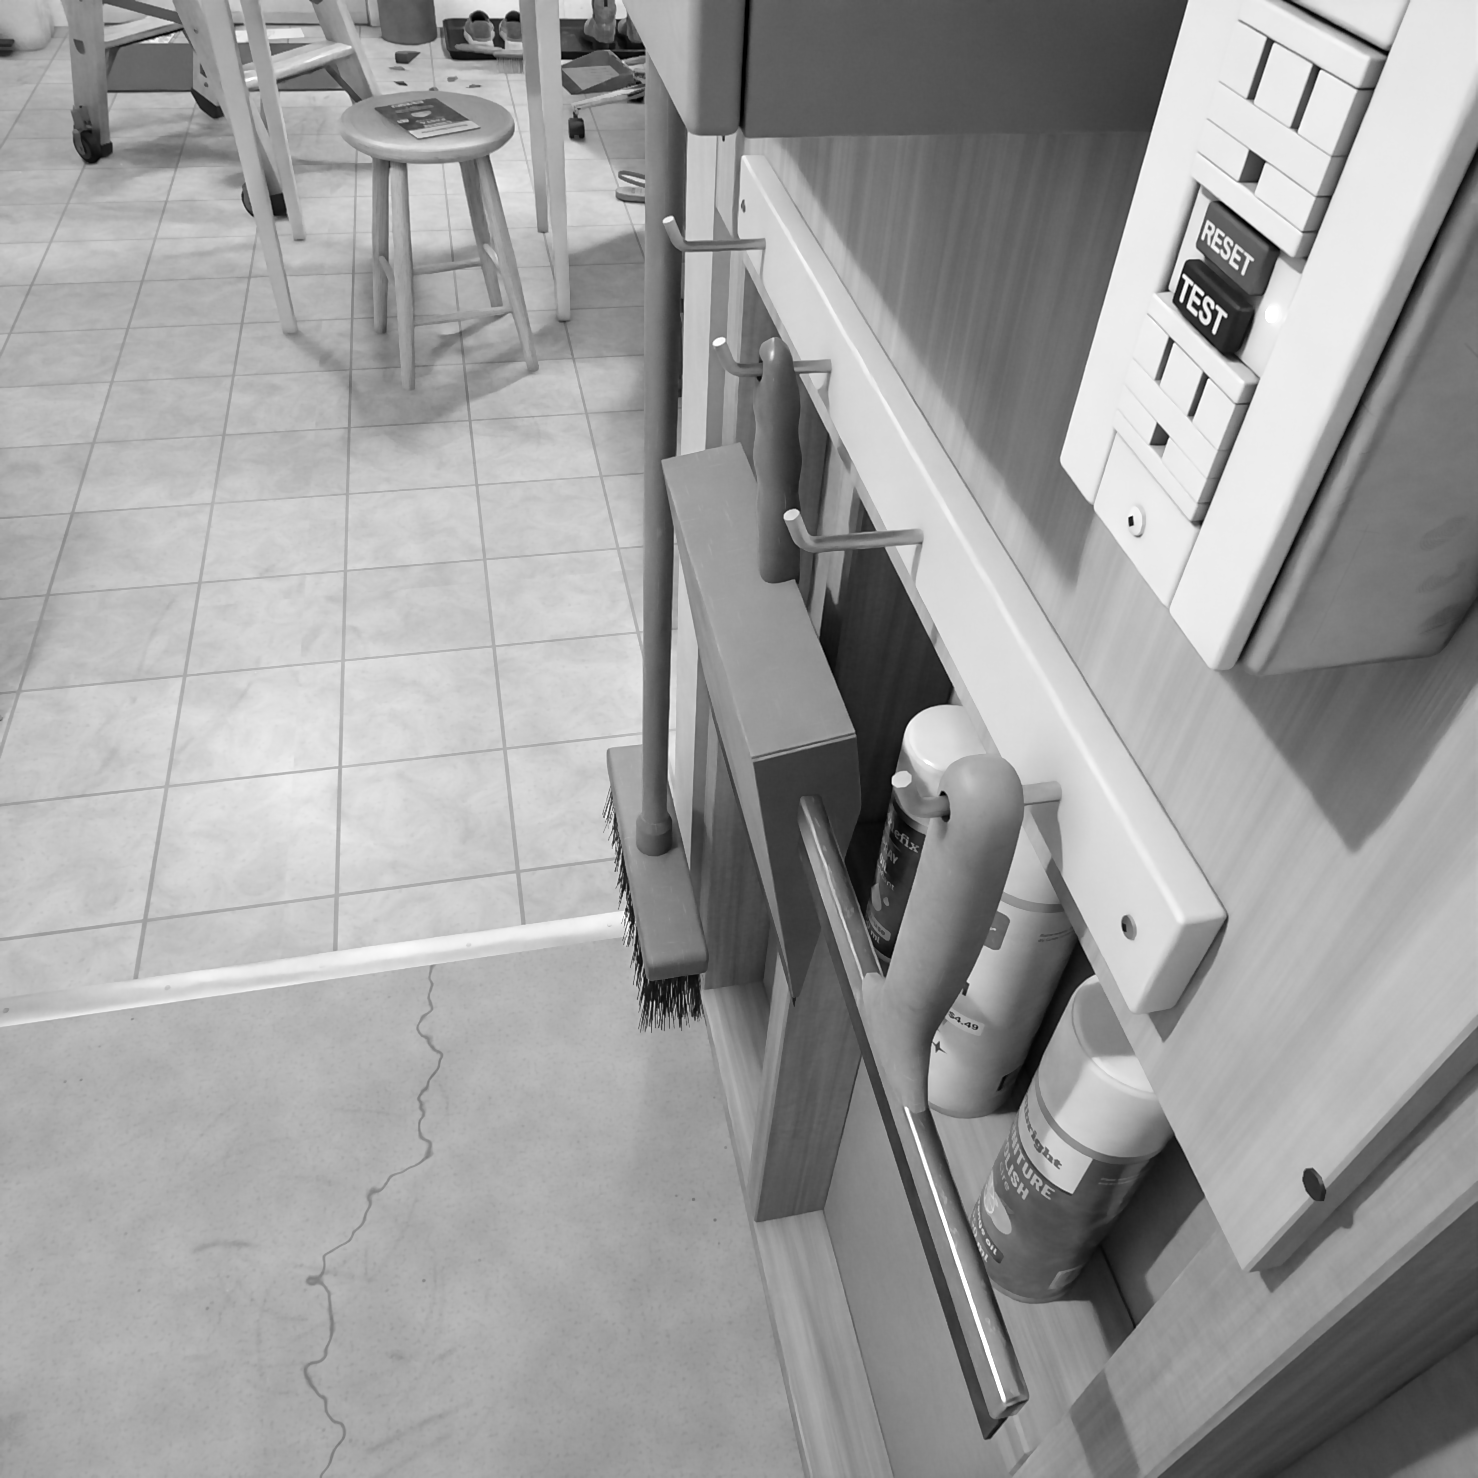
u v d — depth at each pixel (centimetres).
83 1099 130.2
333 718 173.4
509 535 207.3
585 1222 123.9
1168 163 20.6
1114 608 33.6
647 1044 138.9
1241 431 19.5
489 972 144.6
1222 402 19.6
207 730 170.3
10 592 189.1
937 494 42.2
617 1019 141.0
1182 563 21.6
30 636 182.1
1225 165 18.9
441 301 267.9
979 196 39.1
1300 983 27.2
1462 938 22.3
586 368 250.2
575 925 149.9
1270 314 18.6
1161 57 26.2
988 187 38.4
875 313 50.4
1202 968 31.2
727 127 25.3
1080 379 34.0
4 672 176.3
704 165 80.7
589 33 405.2
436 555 202.1
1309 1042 27.2
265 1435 108.5
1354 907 25.1
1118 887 32.3
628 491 218.9
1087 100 26.5
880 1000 43.0
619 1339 116.0
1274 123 17.6
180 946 144.7
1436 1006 23.2
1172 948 30.2
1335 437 17.8
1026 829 41.2
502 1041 138.1
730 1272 121.1
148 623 185.7
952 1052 59.3
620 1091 134.5
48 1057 133.4
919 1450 96.7
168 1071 133.1
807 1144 110.4
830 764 53.3
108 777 163.0
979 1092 61.3
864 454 49.5
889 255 47.9
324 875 153.4
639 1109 133.1
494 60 390.2
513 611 192.9
